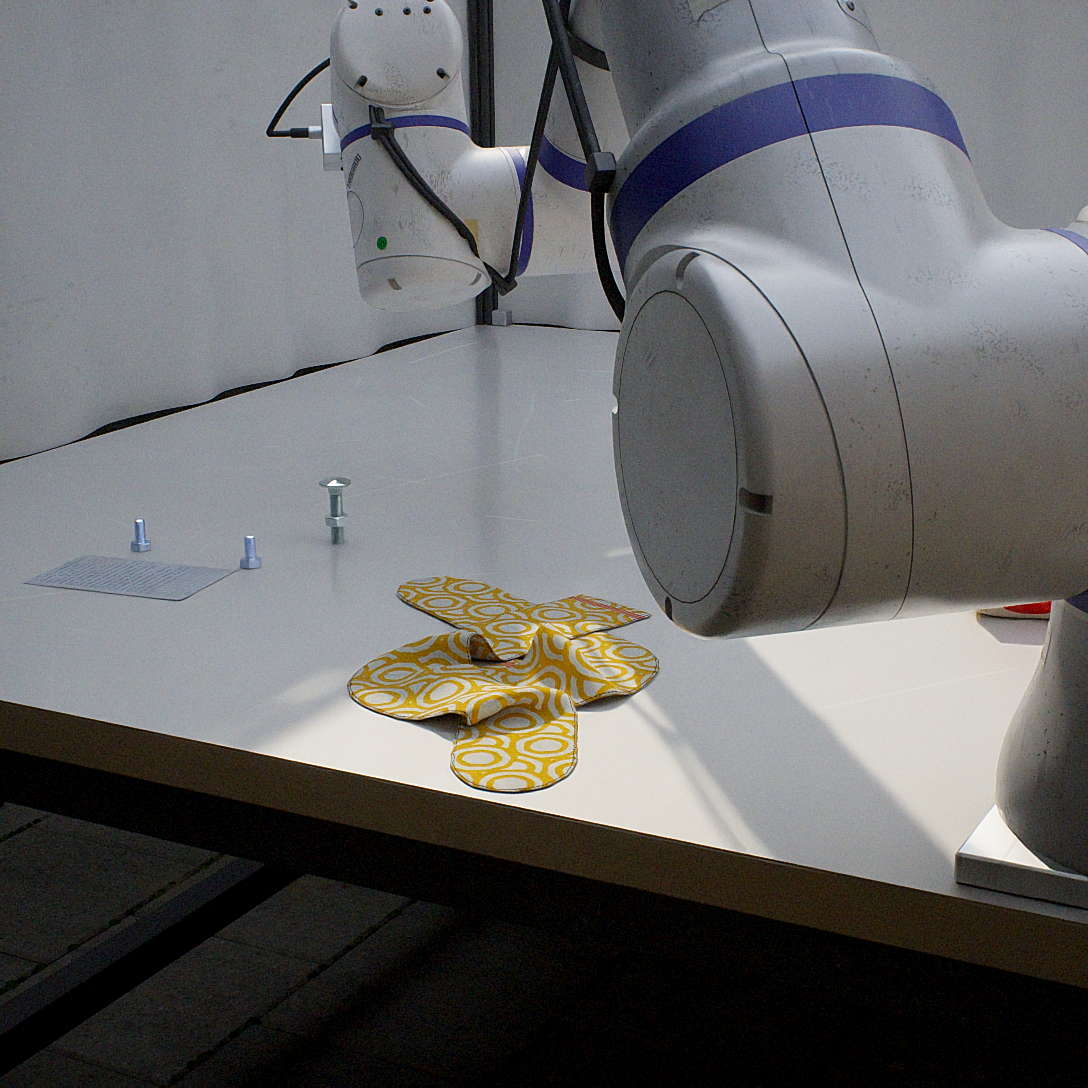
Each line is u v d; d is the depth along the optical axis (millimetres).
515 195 1472
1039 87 2055
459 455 1728
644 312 800
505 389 2015
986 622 1255
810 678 1156
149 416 3148
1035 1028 884
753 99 785
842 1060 2090
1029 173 2081
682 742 1060
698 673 1167
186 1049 2127
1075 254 785
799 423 714
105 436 1819
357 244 1475
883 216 760
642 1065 2085
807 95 782
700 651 1206
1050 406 746
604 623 1253
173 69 1871
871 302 740
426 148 1457
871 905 897
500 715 1094
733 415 724
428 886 1031
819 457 717
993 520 750
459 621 1262
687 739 1064
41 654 1214
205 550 1439
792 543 725
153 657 1206
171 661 1198
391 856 1038
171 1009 2212
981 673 1162
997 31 2071
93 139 1806
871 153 773
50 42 1722
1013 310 754
